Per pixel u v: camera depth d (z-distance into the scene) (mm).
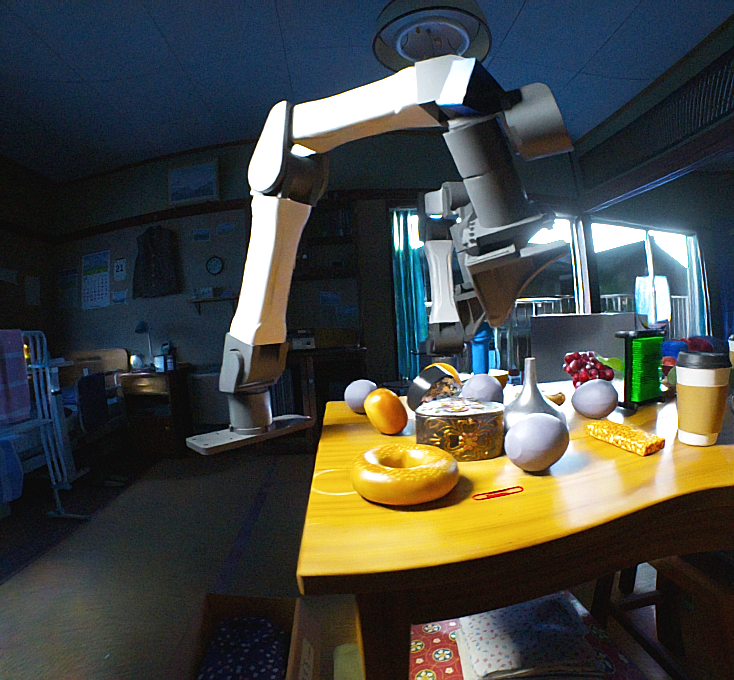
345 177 2881
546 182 2981
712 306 3038
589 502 272
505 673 481
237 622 708
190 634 619
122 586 995
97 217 2753
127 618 858
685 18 1512
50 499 1577
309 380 2514
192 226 2825
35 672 752
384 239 2925
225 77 1852
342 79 2069
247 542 1428
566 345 1281
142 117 2061
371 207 2906
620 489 279
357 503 332
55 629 837
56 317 2770
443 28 1127
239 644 638
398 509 315
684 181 3081
